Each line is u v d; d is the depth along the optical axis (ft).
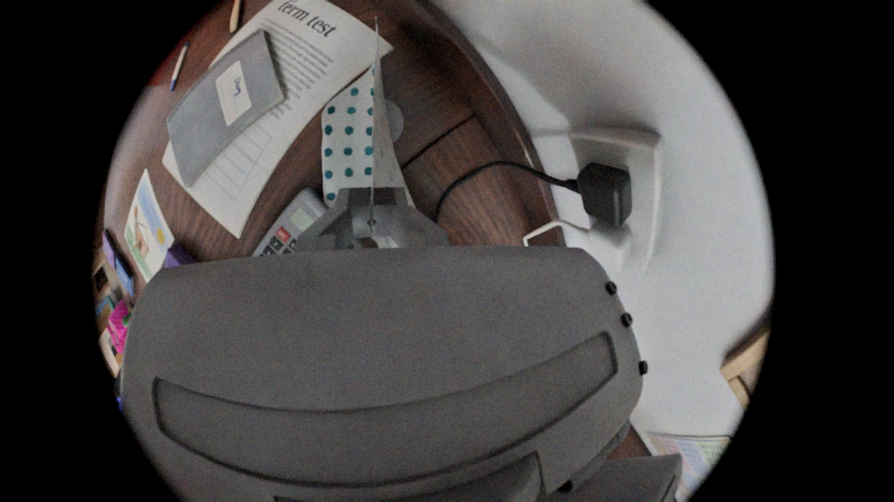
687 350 0.286
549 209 0.739
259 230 0.620
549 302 0.170
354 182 0.657
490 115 0.571
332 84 0.446
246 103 0.330
